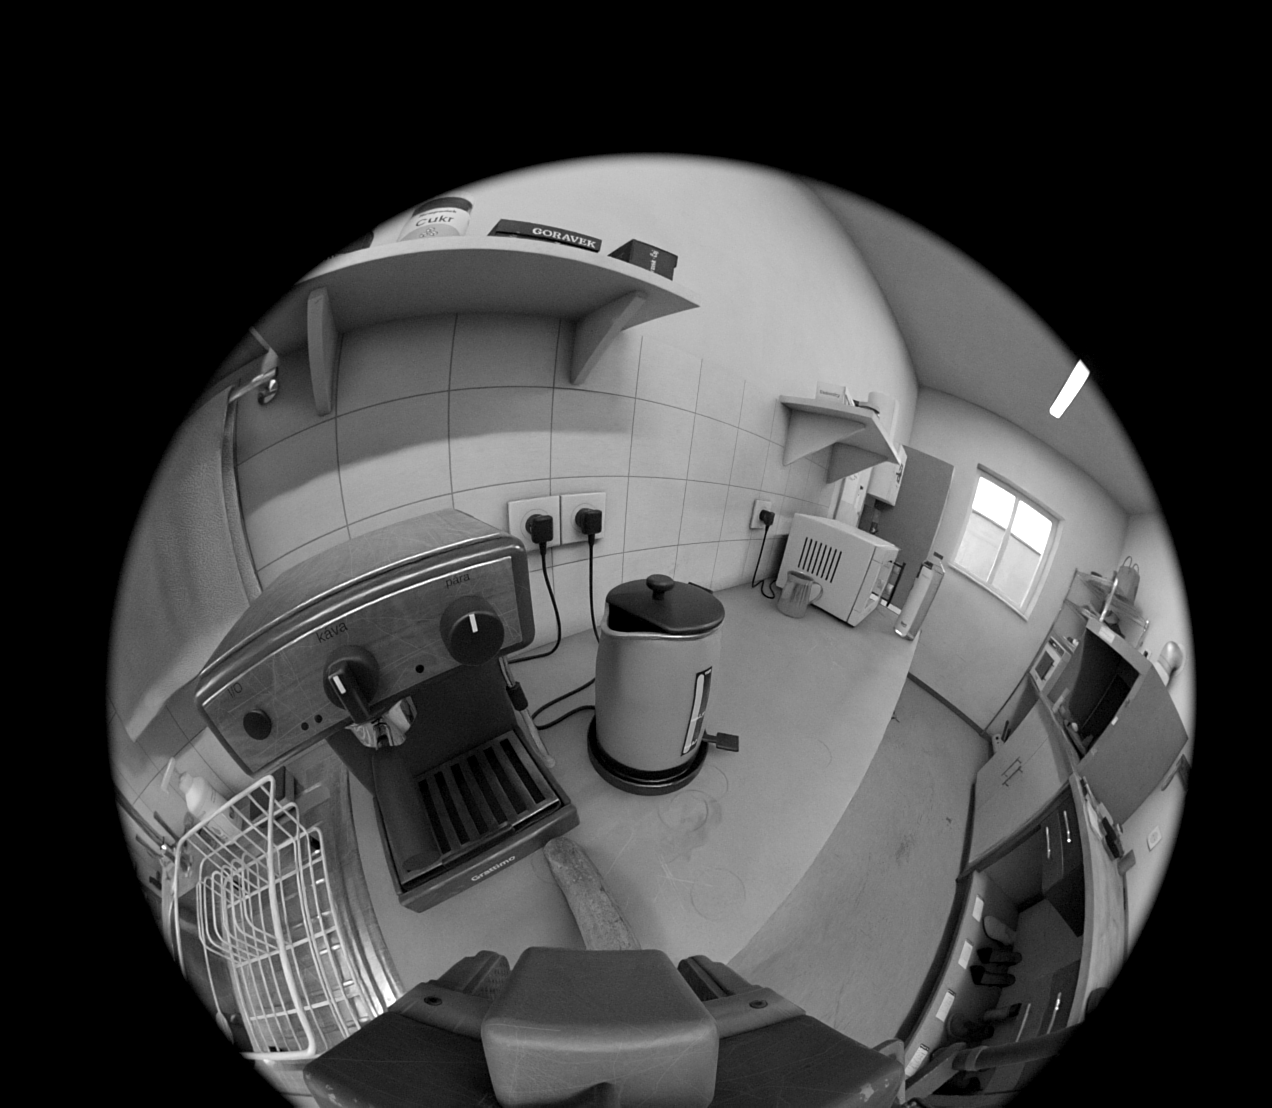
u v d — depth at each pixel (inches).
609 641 10.07
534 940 8.67
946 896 34.94
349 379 3.97
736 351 14.80
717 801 14.12
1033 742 32.50
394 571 4.03
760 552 31.82
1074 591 27.53
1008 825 29.57
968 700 74.50
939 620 75.90
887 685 23.19
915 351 23.83
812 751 16.88
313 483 6.16
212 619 3.43
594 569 21.45
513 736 13.72
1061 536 25.32
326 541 8.37
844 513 45.35
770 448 24.53
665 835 12.66
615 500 18.93
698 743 14.00
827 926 35.40
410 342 4.64
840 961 30.50
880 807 52.41
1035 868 21.34
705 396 16.79
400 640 4.51
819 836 12.78
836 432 20.70
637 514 20.81
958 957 21.01
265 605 3.08
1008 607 52.39
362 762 8.95
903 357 26.29
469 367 7.71
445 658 5.40
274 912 2.85
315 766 11.40
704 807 13.84
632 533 21.63
